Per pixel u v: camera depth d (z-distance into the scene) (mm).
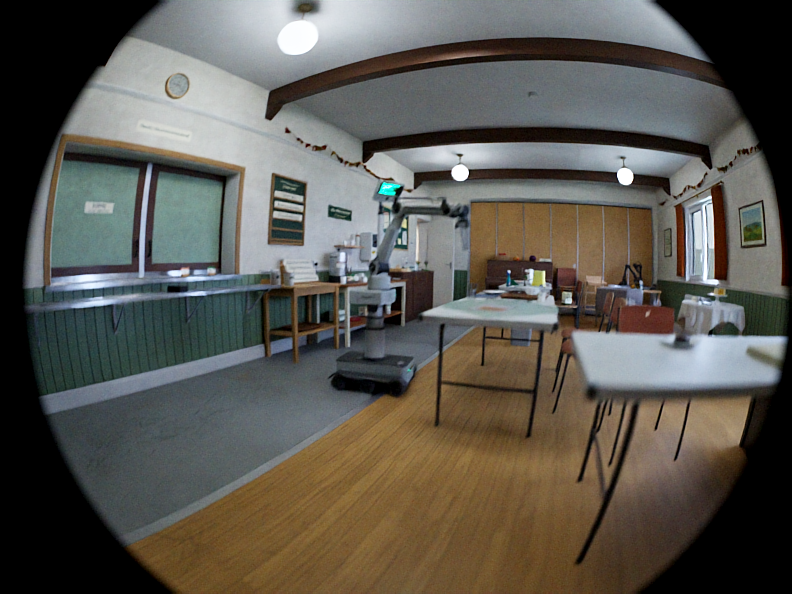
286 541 980
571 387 2729
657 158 4355
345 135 4789
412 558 953
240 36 2053
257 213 3399
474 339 4808
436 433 2020
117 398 1857
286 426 1999
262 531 1009
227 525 989
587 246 7083
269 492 1287
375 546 1016
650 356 942
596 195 6851
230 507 1111
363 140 5219
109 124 1609
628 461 1433
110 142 1662
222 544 868
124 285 1972
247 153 3139
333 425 2075
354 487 1418
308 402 2429
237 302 3220
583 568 771
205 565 724
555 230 7348
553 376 3067
